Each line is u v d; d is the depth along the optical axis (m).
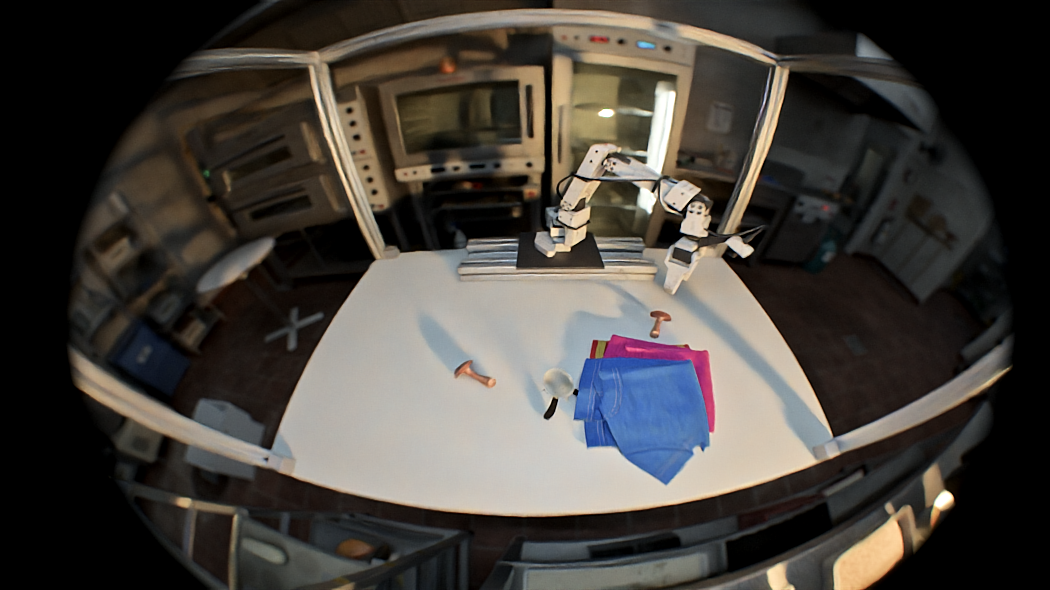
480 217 2.431
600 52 0.761
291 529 0.637
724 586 0.148
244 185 1.014
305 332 1.561
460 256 0.618
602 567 0.371
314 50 0.779
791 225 1.675
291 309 1.740
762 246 1.887
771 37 0.738
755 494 0.808
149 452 0.507
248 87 0.780
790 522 0.391
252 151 0.816
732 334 0.434
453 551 0.579
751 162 0.404
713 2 0.614
